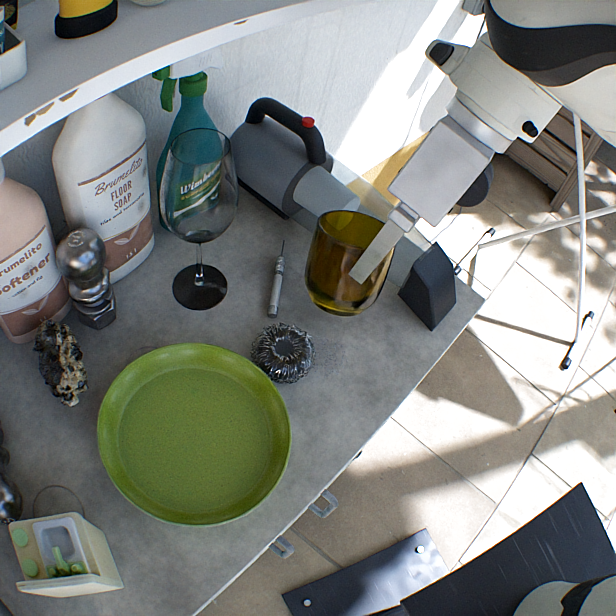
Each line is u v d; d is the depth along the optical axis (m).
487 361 1.699
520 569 0.582
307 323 0.636
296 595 1.182
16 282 0.462
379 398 0.598
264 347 0.573
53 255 0.497
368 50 0.935
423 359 0.637
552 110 0.342
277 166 0.650
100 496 0.474
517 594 0.560
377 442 1.479
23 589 0.292
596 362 1.786
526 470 1.497
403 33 0.984
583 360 1.779
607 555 0.600
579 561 0.593
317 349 0.619
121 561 0.441
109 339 0.575
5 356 0.532
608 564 0.591
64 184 0.459
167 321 0.603
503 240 1.842
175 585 0.440
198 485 0.500
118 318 0.593
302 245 0.701
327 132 1.058
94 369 0.551
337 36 0.821
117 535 0.455
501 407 1.610
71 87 0.243
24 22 0.298
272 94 0.811
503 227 2.082
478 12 1.077
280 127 0.671
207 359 0.571
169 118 0.659
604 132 0.280
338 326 0.641
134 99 0.578
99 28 0.283
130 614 0.409
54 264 0.505
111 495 0.478
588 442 1.586
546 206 2.237
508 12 0.214
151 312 0.606
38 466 0.473
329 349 0.622
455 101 0.377
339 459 0.549
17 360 0.534
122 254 0.586
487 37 0.332
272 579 1.208
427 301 0.628
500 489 1.450
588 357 1.791
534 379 1.691
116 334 0.581
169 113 0.652
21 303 0.489
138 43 0.278
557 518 0.630
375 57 0.977
